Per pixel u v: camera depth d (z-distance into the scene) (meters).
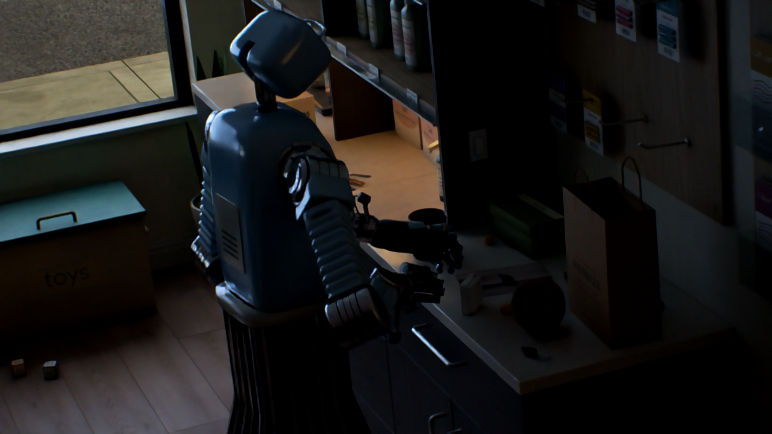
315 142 3.551
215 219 3.710
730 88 3.626
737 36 3.558
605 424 3.787
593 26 4.105
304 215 3.405
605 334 3.781
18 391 5.867
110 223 6.168
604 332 3.785
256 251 3.576
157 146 6.575
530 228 4.200
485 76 4.352
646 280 3.740
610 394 3.769
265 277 3.589
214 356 5.972
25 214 6.257
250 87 5.700
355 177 4.861
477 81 4.348
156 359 5.992
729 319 3.833
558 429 3.751
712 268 3.856
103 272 6.212
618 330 3.757
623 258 3.711
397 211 4.603
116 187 6.424
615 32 4.009
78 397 5.787
